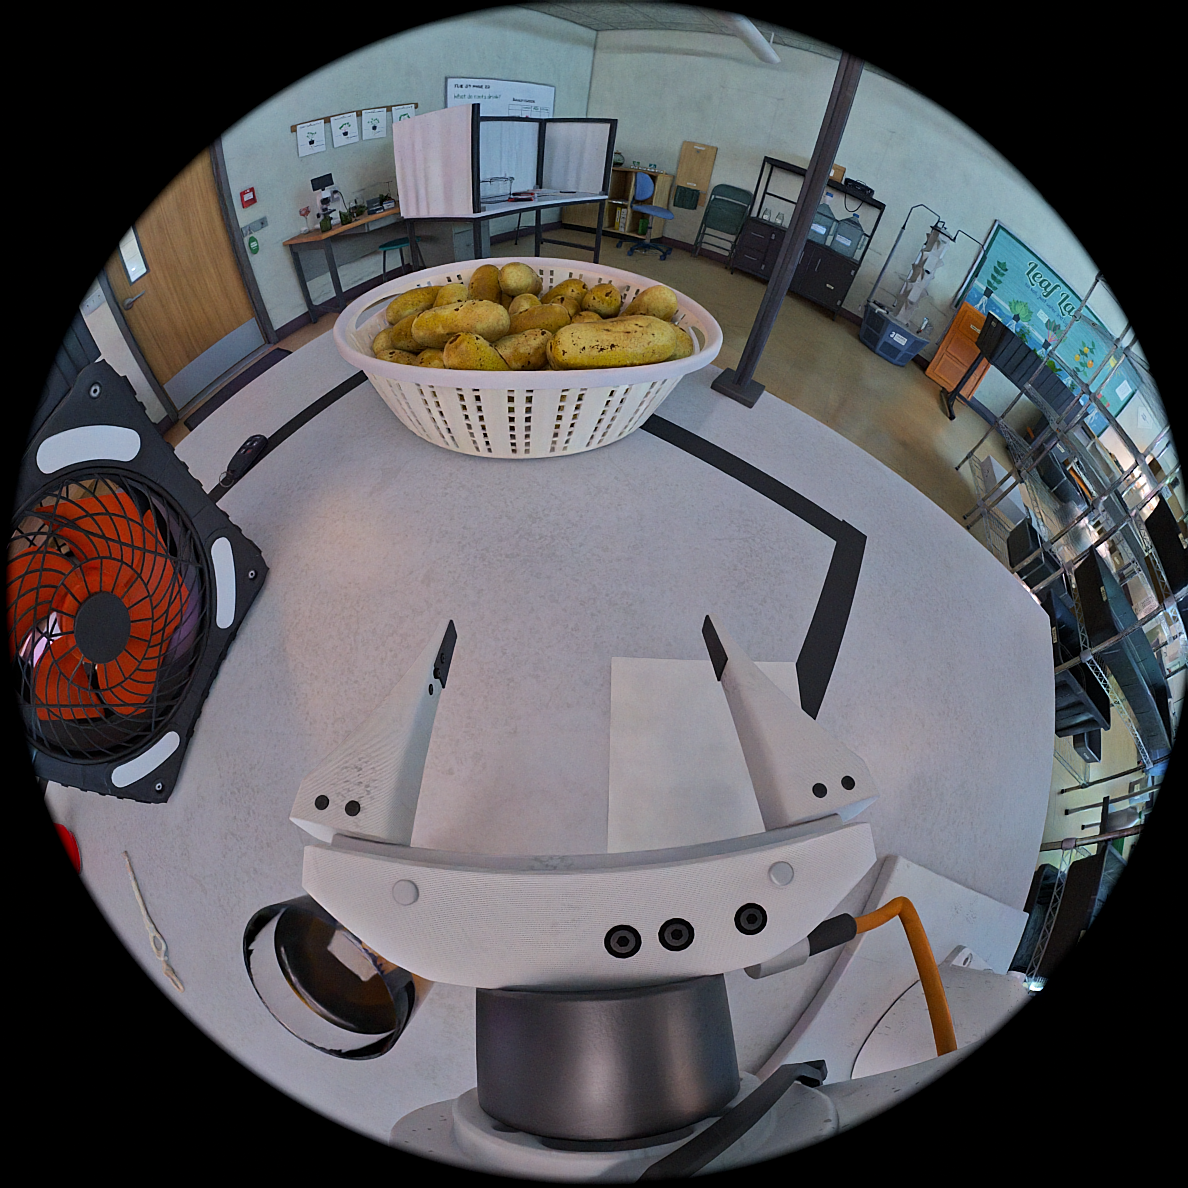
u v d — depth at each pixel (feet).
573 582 0.985
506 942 0.174
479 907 0.191
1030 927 1.675
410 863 0.209
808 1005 0.506
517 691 0.844
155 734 0.508
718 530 1.114
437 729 0.782
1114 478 5.614
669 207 10.123
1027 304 5.080
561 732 0.812
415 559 0.971
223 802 0.595
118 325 2.324
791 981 0.548
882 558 1.152
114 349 2.550
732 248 9.961
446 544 1.001
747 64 3.837
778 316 8.693
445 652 0.430
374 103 3.195
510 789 0.743
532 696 0.842
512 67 4.258
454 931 0.175
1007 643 1.056
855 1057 0.357
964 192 3.891
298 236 4.654
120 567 0.396
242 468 1.041
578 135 5.471
